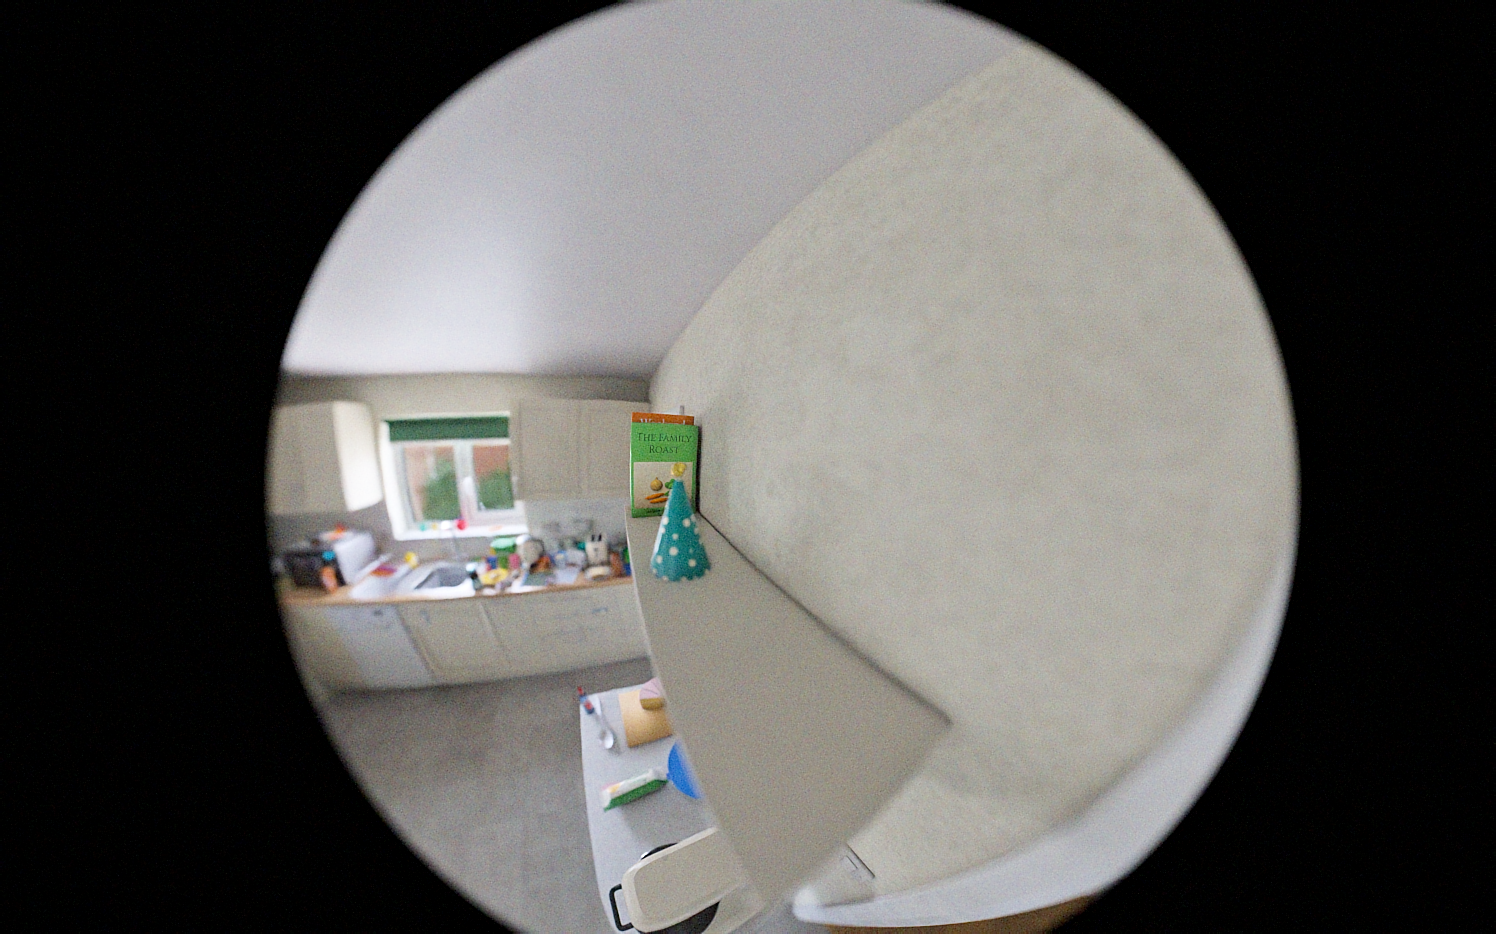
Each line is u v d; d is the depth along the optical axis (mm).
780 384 358
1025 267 104
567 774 784
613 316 718
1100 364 84
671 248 408
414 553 978
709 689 189
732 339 497
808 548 322
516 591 1154
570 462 1472
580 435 1475
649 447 574
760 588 369
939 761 156
